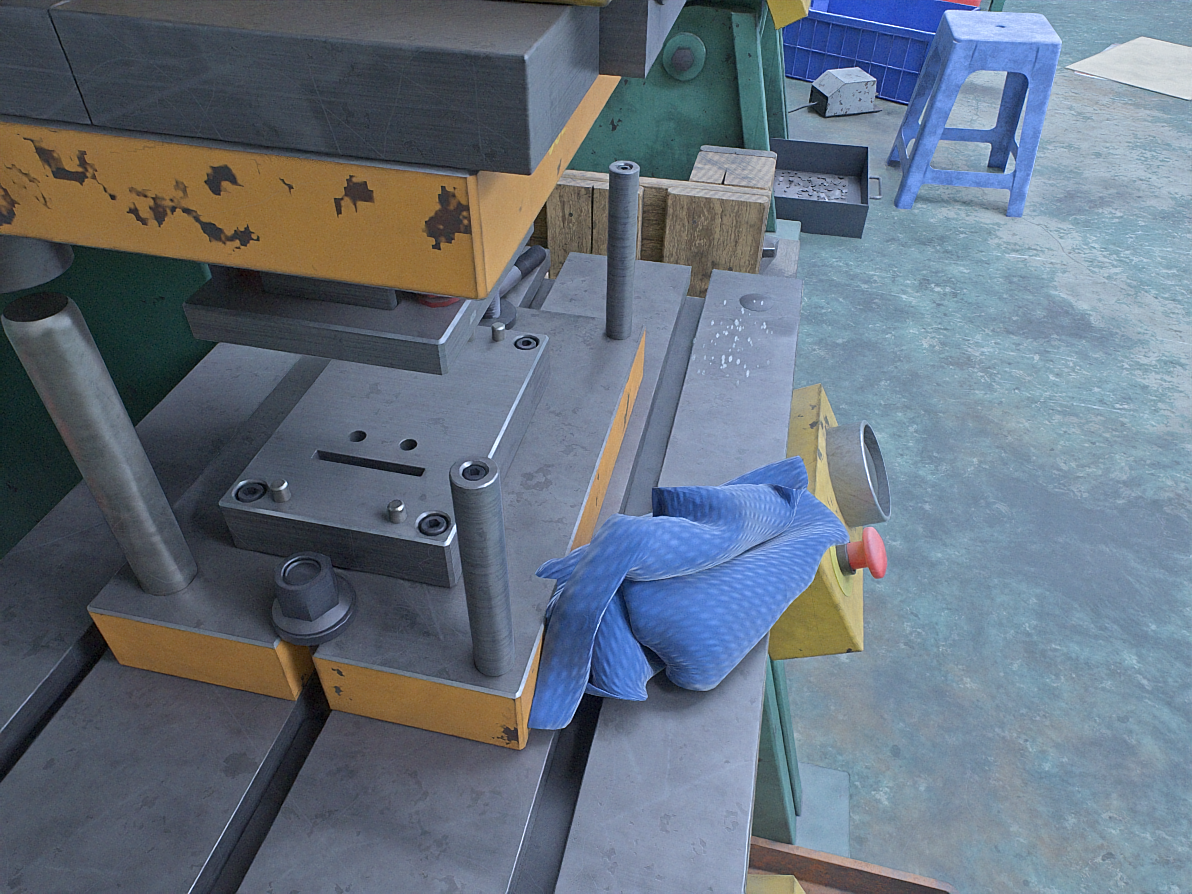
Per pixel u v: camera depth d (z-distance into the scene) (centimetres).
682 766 39.5
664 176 239.4
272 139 22.1
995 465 174.2
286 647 39.9
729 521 42.5
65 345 32.0
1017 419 185.2
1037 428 183.0
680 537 40.1
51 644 44.3
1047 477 171.7
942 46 243.8
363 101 20.9
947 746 128.1
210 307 36.1
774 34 256.5
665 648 40.6
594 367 54.9
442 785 38.7
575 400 52.3
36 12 21.4
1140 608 147.6
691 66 217.3
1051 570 153.7
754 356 63.7
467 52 19.6
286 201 23.2
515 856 36.4
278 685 41.0
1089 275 230.3
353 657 38.4
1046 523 162.2
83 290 66.1
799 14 199.5
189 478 53.5
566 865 36.2
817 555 47.0
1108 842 118.0
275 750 40.5
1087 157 286.9
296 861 36.2
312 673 43.0
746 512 43.5
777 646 69.3
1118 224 251.8
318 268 24.4
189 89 21.7
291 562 38.6
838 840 113.0
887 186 270.8
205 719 41.1
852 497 70.2
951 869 115.0
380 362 35.8
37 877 35.8
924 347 205.1
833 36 325.8
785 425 57.7
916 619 145.3
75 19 21.3
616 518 39.8
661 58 219.6
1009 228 250.0
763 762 99.9
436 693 38.2
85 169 24.1
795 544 46.8
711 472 54.2
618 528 39.2
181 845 36.7
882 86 324.1
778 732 99.4
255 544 42.5
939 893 107.7
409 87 20.4
